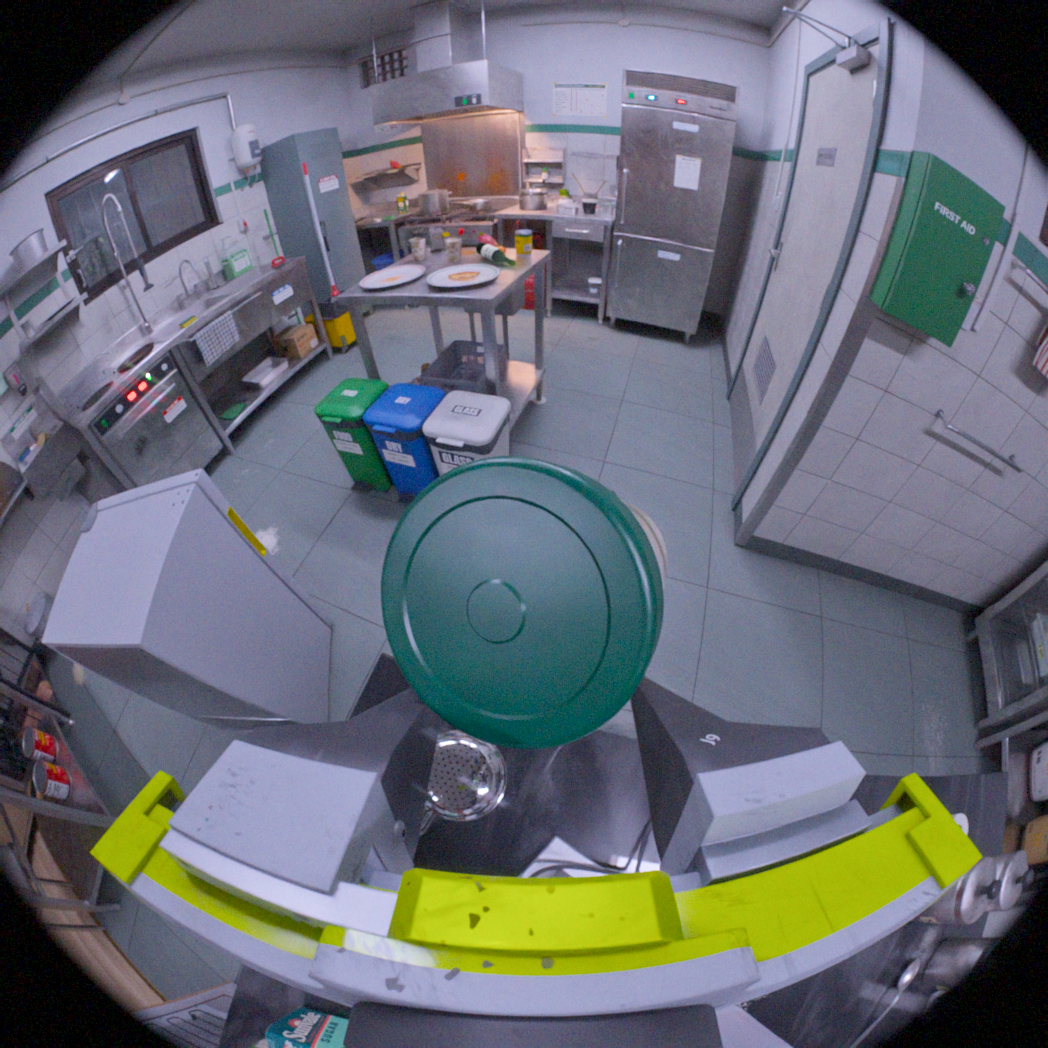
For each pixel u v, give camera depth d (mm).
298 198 1965
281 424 2223
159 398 1414
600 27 1267
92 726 985
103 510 688
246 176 1690
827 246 888
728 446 1999
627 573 78
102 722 1013
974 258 366
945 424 732
